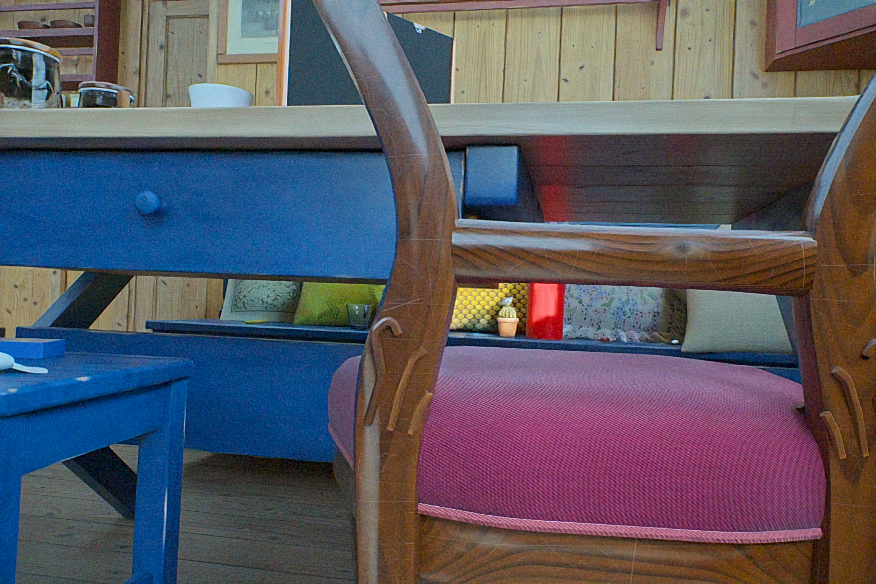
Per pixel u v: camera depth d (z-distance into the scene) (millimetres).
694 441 410
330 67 911
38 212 891
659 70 2146
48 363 738
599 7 2186
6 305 3342
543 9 2220
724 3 2114
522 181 804
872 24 1758
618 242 408
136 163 865
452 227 423
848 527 413
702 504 404
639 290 1912
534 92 2219
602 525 409
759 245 408
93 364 747
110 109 818
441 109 740
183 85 3211
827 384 415
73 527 1528
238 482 1946
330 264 812
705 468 405
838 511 415
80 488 1828
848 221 407
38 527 1520
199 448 1157
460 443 425
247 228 834
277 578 1295
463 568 428
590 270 411
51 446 629
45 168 890
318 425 1117
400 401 427
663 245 407
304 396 1123
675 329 1890
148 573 817
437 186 421
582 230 412
